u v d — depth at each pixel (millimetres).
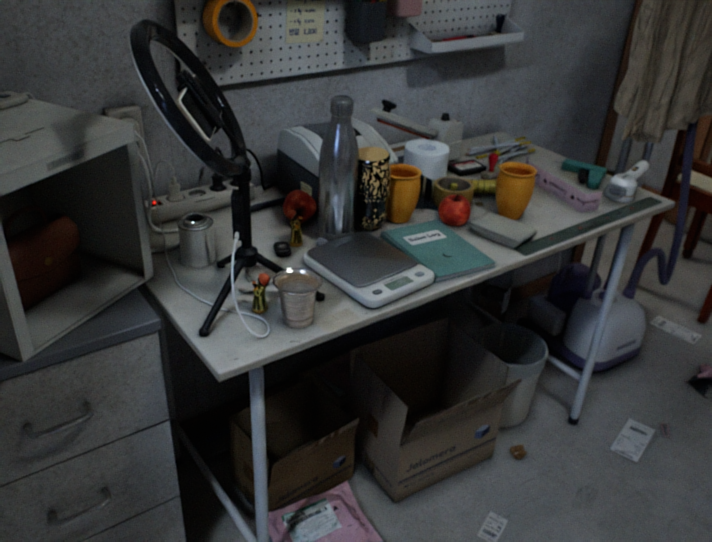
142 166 1471
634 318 2217
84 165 1214
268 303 1208
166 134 1470
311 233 1446
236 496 1753
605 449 1953
